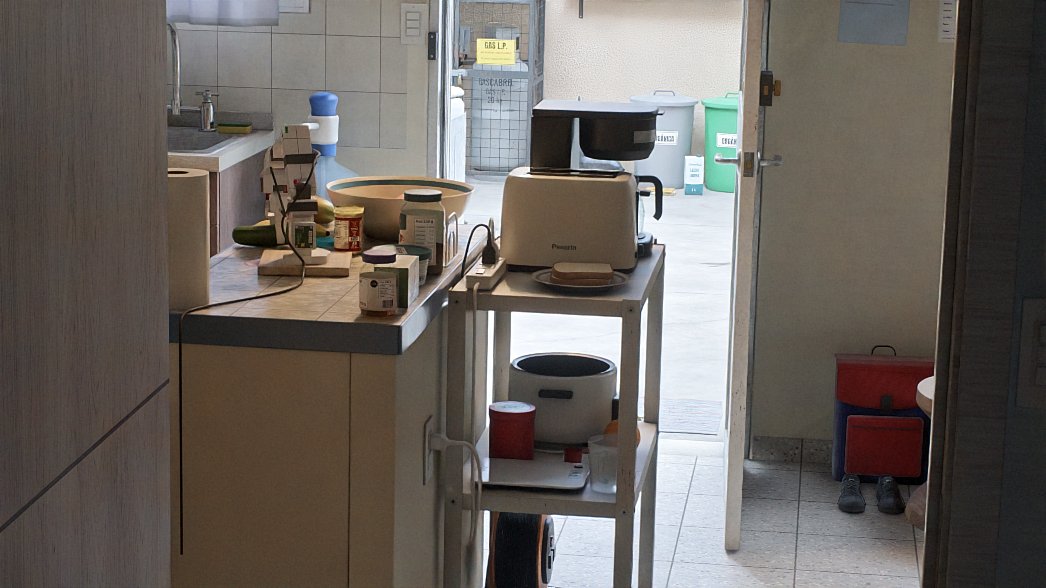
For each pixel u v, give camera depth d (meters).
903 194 6.196
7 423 1.903
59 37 2.000
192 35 6.391
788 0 6.138
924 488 5.843
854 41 6.133
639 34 11.753
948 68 6.113
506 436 4.387
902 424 6.102
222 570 3.849
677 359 7.647
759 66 5.283
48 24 1.967
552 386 4.489
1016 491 2.357
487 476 4.253
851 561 5.485
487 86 11.569
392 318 3.769
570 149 4.472
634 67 11.790
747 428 6.386
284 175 4.376
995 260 2.301
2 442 1.892
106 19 2.144
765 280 6.296
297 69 6.367
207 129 6.305
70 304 2.068
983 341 2.319
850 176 6.207
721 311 8.476
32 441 1.973
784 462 6.372
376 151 6.381
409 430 3.886
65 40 2.018
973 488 2.351
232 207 6.031
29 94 1.923
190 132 6.291
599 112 4.444
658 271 4.543
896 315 6.264
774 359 6.336
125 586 2.301
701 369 7.506
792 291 6.292
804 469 6.303
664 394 7.144
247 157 6.116
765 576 5.354
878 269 6.246
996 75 2.265
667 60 11.759
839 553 5.546
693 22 11.701
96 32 2.113
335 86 6.362
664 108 11.438
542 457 4.463
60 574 2.074
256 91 6.397
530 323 8.176
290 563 3.829
